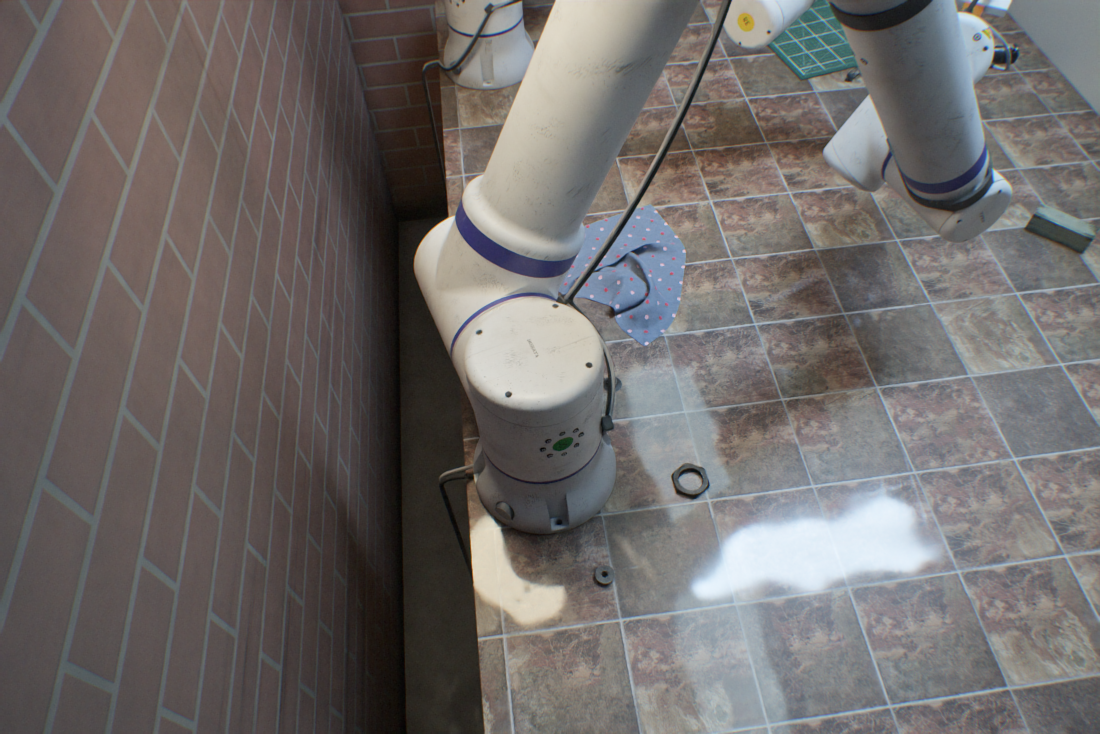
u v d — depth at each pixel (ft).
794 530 3.368
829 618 3.142
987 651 3.042
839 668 3.027
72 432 1.941
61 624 1.798
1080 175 4.617
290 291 4.059
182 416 2.589
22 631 1.660
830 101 5.102
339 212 5.535
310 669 3.596
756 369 3.867
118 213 2.312
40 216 1.912
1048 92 5.095
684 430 3.678
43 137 1.963
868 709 2.936
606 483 3.387
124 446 2.187
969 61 3.093
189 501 2.561
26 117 1.900
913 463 3.535
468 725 5.588
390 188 8.234
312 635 3.695
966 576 3.221
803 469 3.537
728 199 4.583
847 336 3.968
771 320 4.044
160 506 2.356
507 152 2.764
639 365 3.905
